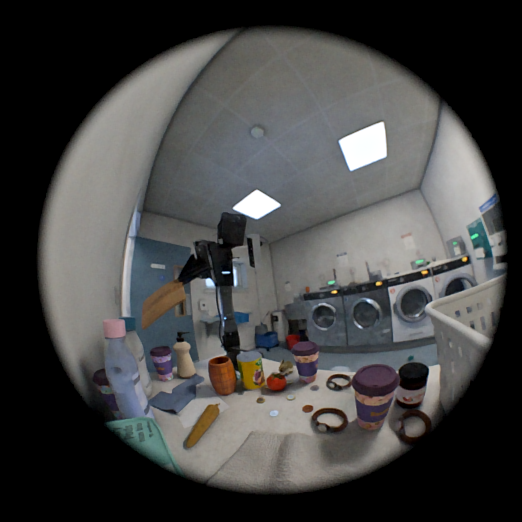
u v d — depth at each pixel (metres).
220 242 0.347
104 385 0.092
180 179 1.353
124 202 0.461
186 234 2.201
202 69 0.349
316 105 0.745
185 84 0.338
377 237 2.287
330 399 0.220
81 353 0.092
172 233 1.995
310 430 0.142
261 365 0.347
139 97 0.114
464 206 0.686
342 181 1.768
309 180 1.748
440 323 0.104
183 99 0.533
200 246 0.277
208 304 2.223
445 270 1.019
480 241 0.478
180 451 0.073
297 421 0.172
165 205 1.707
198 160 1.179
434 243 1.532
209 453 0.086
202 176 1.413
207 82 0.465
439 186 1.062
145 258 1.439
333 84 0.532
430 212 1.570
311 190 1.967
